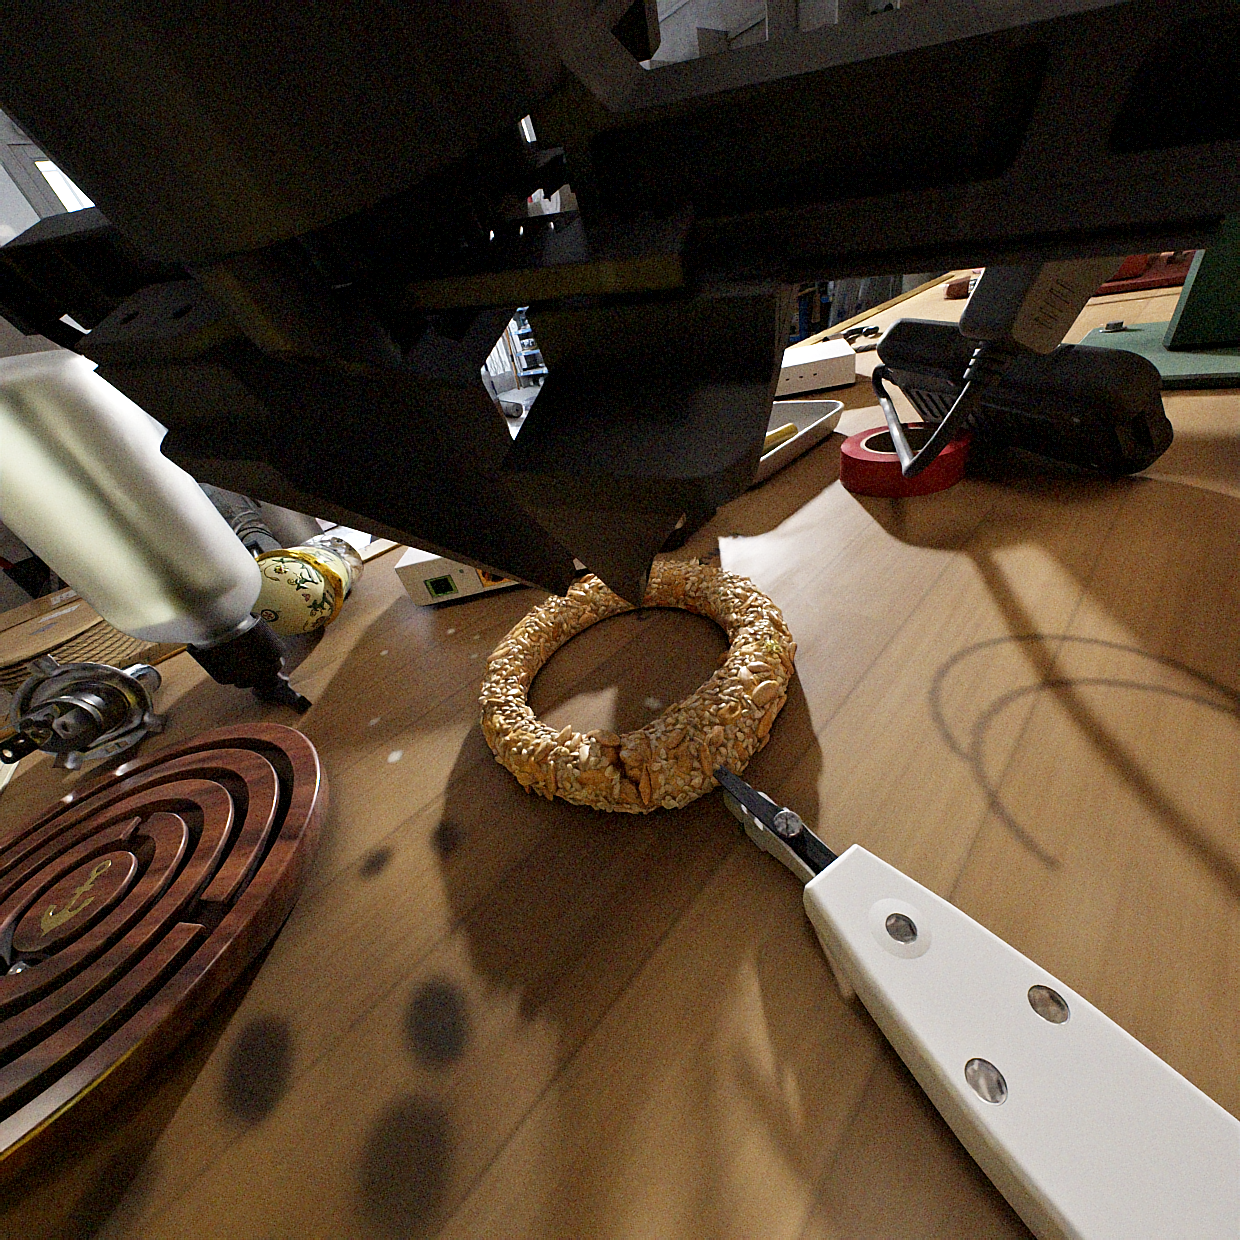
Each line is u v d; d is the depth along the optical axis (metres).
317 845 0.138
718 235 0.052
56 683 0.201
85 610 1.145
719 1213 0.073
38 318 0.086
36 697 0.199
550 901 0.118
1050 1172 0.059
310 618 0.245
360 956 0.117
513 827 0.137
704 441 0.051
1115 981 0.085
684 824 0.126
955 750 0.127
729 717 0.133
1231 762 0.110
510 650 0.185
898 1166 0.073
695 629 0.194
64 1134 0.092
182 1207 0.087
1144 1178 0.058
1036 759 0.120
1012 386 0.211
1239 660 0.130
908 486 0.243
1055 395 0.196
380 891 0.130
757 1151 0.078
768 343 0.052
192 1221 0.085
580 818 0.135
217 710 0.222
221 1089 0.100
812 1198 0.073
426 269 0.054
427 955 0.114
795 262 0.053
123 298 0.083
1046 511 0.208
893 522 0.229
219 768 0.164
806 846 0.101
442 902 0.123
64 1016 0.107
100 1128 0.100
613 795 0.126
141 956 0.116
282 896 0.123
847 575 0.202
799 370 0.436
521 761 0.140
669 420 0.053
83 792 0.168
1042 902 0.096
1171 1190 0.056
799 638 0.176
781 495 0.281
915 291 0.855
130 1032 0.099
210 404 0.070
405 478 0.089
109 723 0.200
